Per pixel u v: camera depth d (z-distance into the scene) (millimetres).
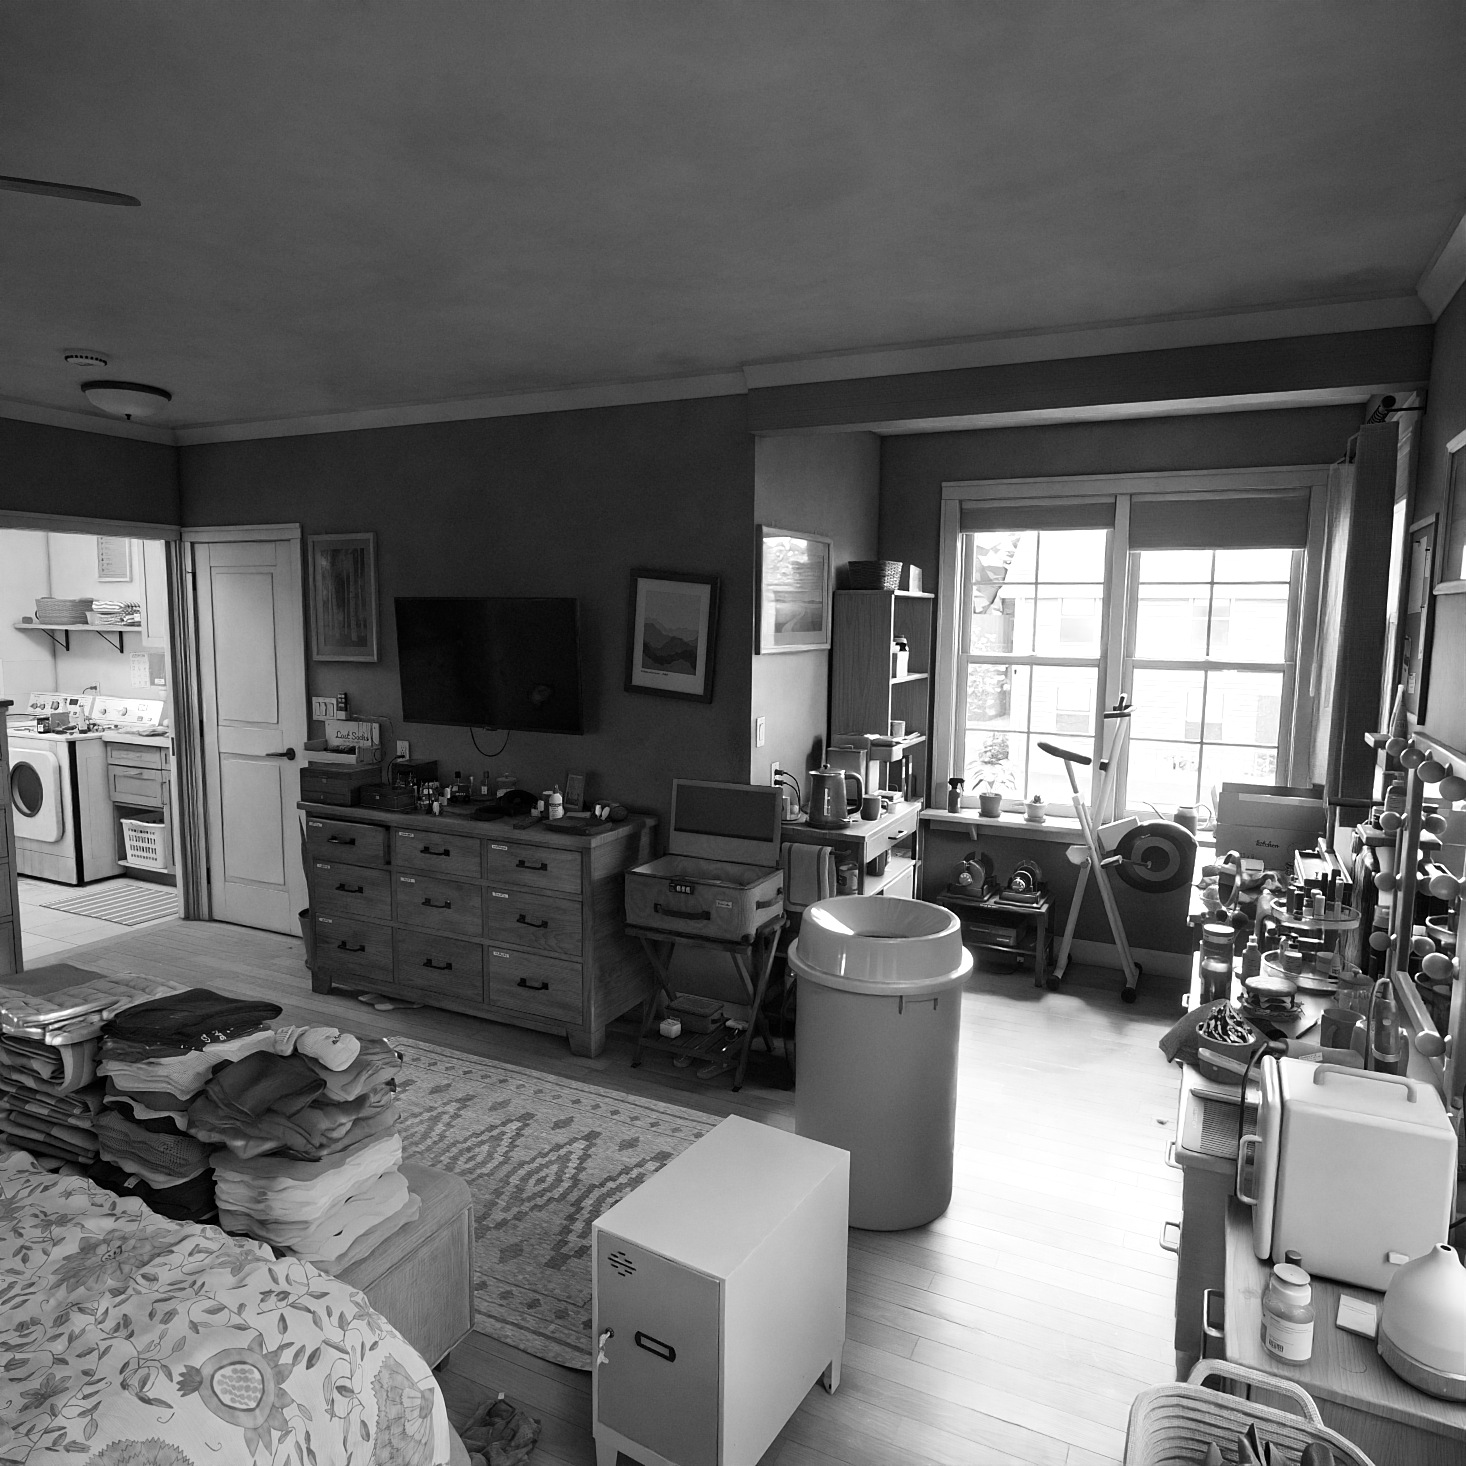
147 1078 1976
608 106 1841
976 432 4953
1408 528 2961
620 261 2650
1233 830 3907
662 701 4111
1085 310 3022
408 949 4188
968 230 2410
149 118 1907
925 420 3502
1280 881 3568
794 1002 3813
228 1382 1322
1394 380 2877
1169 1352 2334
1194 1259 1776
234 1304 1426
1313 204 2235
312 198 2269
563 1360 2277
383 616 4724
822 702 4635
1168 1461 1032
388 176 2149
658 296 2938
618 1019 4212
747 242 2504
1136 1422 984
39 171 2145
